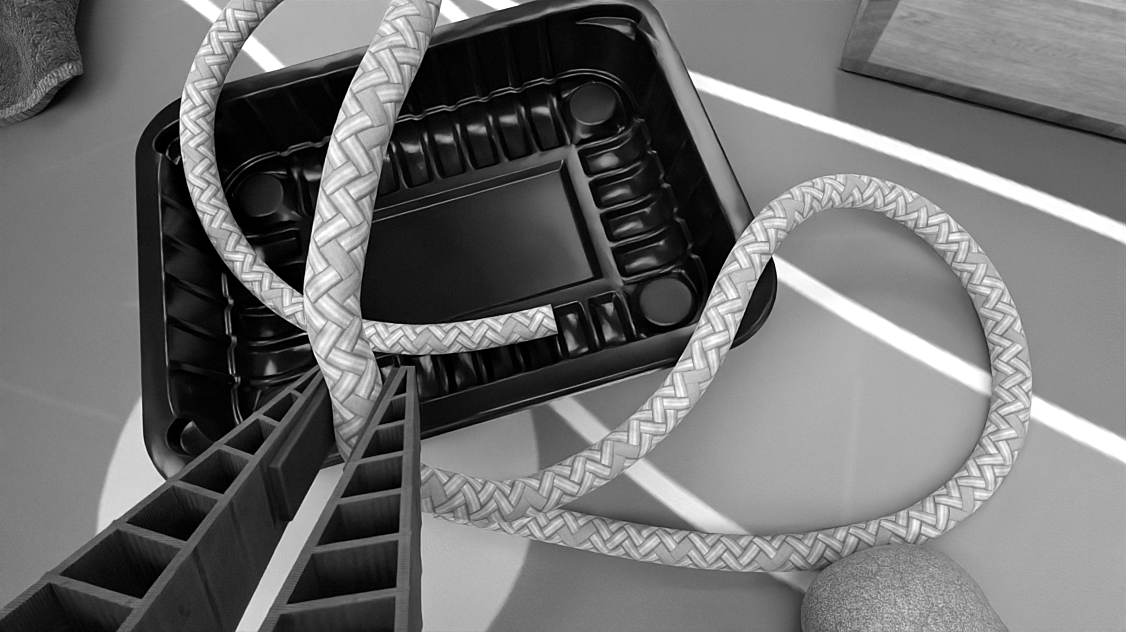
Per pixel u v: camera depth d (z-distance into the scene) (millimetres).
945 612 147
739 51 257
